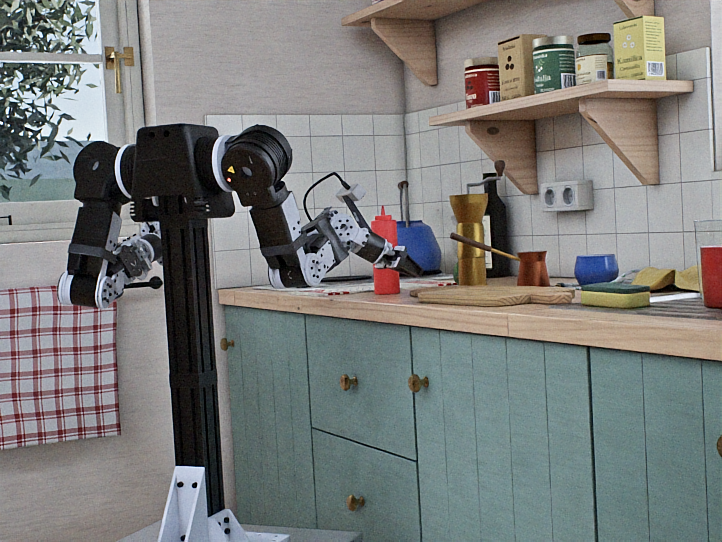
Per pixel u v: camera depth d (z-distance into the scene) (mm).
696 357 1368
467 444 1874
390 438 2116
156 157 1862
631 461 1509
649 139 2229
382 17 2889
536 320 1654
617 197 2362
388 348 2097
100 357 2659
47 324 2594
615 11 2341
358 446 2239
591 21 2412
